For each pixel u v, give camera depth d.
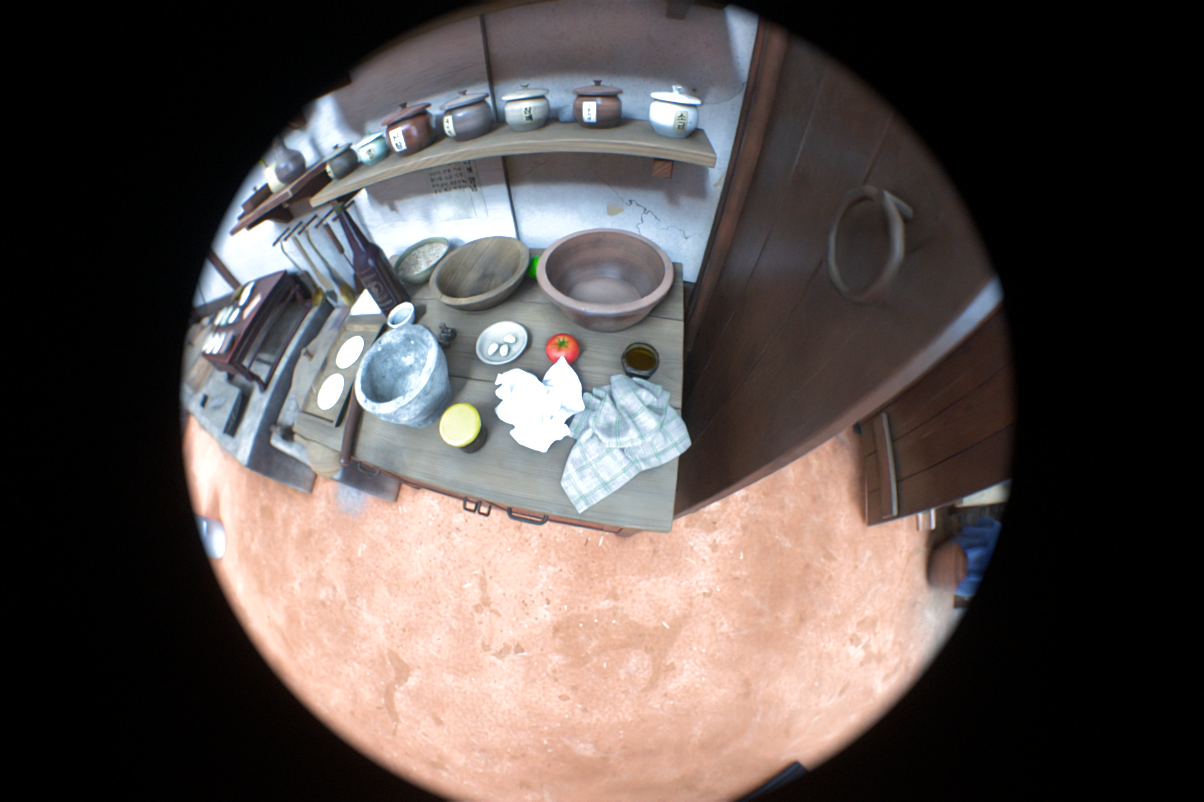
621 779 0.542
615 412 0.508
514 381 0.500
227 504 0.890
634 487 0.465
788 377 0.337
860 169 0.156
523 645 0.820
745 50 0.234
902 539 0.898
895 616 0.732
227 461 1.016
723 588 0.905
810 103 0.191
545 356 0.569
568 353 0.524
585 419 0.512
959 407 0.533
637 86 0.354
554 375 0.533
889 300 0.159
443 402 0.505
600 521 0.443
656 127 0.341
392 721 0.584
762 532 0.987
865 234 0.175
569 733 0.656
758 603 0.869
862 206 0.169
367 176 0.362
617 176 0.550
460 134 0.351
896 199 0.111
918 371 0.146
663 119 0.318
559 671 0.780
